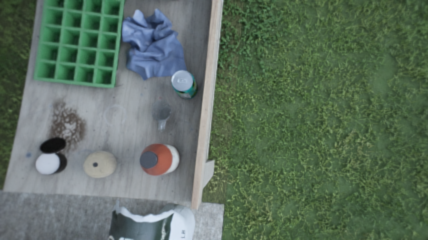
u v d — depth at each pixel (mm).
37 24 995
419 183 1810
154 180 942
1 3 1916
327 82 1887
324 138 1834
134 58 940
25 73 1870
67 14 955
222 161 1823
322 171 1823
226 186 1806
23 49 1887
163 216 1279
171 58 980
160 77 981
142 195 937
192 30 1001
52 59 978
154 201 1791
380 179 1822
